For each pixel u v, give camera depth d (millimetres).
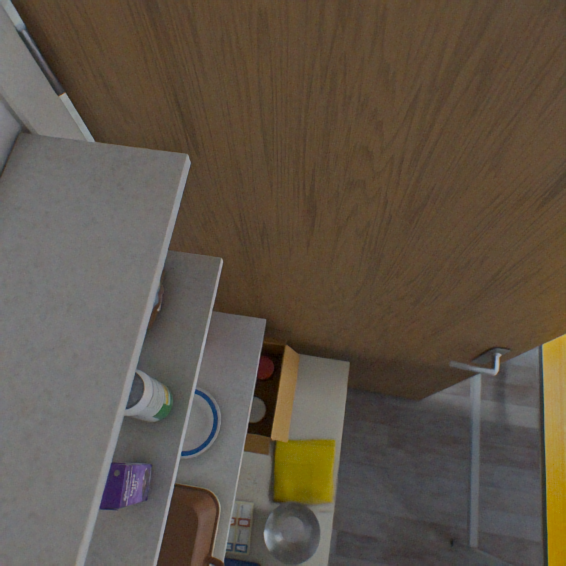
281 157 646
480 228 715
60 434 420
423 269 887
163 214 496
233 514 1405
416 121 532
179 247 1024
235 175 711
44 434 420
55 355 445
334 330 1392
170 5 453
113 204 501
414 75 473
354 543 2036
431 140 556
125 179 511
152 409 611
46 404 429
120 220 494
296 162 650
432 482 2115
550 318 987
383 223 758
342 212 751
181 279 777
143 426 696
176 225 921
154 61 525
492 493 2096
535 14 391
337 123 561
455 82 472
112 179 512
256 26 456
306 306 1233
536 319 1007
